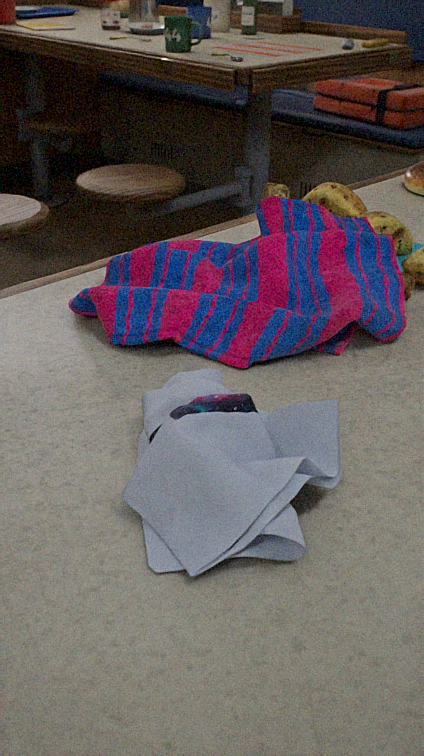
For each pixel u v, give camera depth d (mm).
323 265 769
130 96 3776
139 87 3690
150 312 685
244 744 356
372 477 531
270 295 728
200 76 2158
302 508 501
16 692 378
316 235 774
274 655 400
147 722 365
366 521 491
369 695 380
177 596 434
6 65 3547
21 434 569
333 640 409
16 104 3646
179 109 3578
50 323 727
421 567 457
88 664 393
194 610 425
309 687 383
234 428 504
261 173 2617
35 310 751
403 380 646
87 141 3985
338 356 680
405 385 639
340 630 415
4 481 521
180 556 452
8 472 529
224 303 687
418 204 1061
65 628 413
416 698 379
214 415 493
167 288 703
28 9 3176
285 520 456
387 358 679
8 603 427
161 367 658
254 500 450
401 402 616
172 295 687
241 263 750
